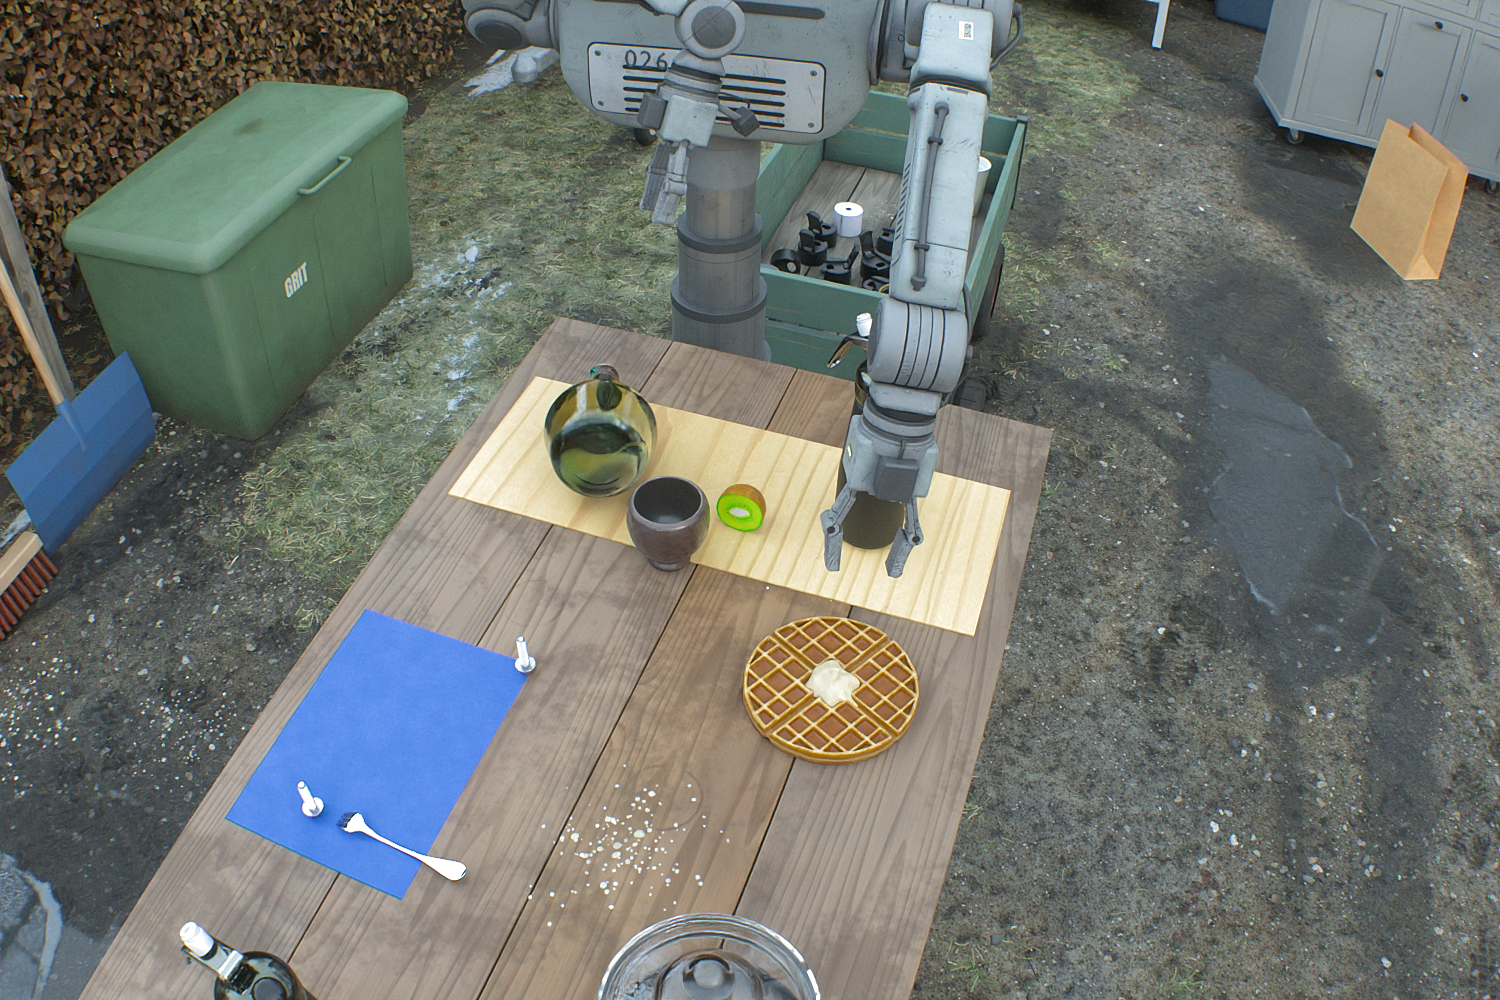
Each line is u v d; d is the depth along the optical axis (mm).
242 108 2634
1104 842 1881
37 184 2377
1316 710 2084
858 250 2439
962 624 1237
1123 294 3112
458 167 3527
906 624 1239
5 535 2299
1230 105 4219
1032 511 1370
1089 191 3548
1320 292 3208
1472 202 3841
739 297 1652
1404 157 3200
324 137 2501
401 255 2952
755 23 1297
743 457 1418
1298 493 2543
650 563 1283
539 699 1151
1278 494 2537
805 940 970
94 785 1853
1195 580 2334
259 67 3104
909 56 1269
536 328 2891
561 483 1375
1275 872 1824
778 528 1333
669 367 1547
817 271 2535
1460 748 2002
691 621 1233
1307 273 3283
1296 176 3791
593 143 3649
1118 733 2050
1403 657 2180
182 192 2312
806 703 1146
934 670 1194
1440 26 3441
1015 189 2800
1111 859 1856
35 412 2620
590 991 925
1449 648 2197
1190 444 2654
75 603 2168
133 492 2419
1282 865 1833
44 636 2096
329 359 2758
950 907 1794
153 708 1994
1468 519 2499
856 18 1277
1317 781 1962
